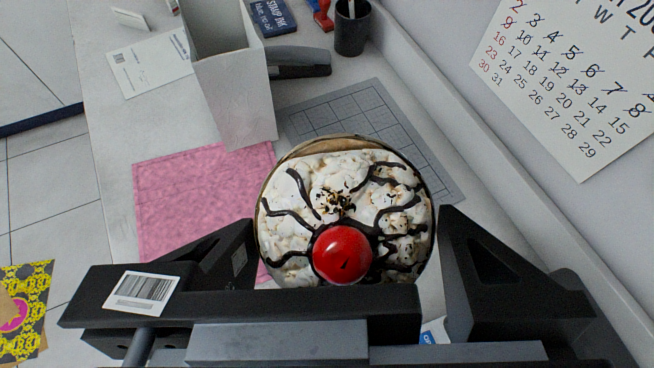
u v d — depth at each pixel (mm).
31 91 1471
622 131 350
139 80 657
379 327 76
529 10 394
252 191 546
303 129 610
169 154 579
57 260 1369
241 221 130
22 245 1393
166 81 657
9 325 1244
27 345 1215
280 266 115
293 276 116
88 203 1494
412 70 634
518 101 457
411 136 611
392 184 112
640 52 310
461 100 554
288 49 630
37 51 1352
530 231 510
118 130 600
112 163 567
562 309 90
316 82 670
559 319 89
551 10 371
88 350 1218
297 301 76
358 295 75
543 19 383
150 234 506
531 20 397
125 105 627
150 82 655
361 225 109
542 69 408
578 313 89
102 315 80
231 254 111
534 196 478
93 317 80
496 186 543
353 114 631
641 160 348
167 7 767
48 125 1688
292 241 113
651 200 354
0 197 1492
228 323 77
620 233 399
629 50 317
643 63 311
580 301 91
